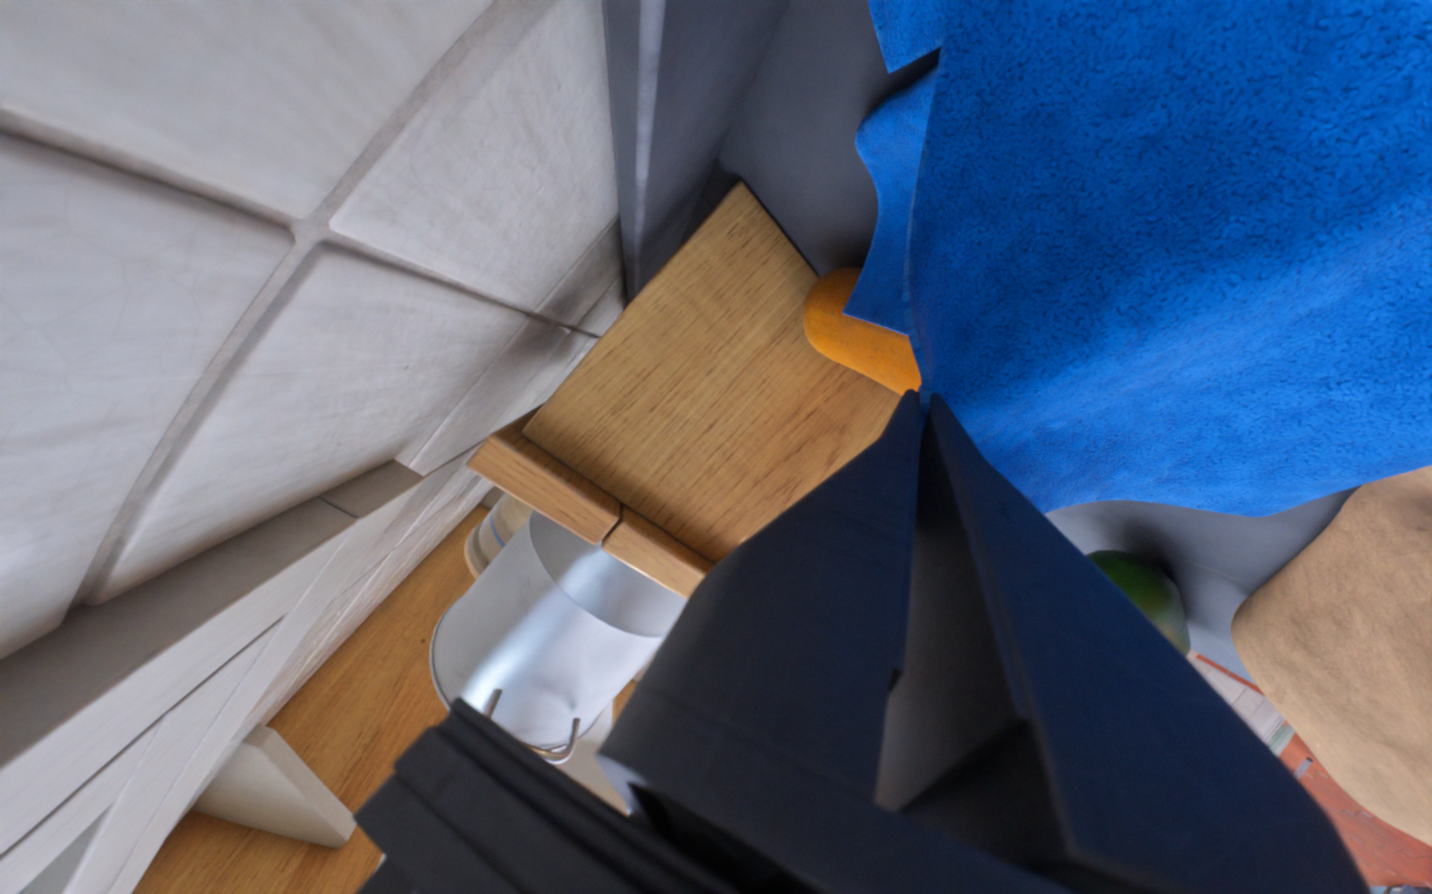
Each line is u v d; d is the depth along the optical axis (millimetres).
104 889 127
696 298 201
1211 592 178
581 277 228
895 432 63
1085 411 84
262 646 128
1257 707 1652
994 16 58
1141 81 53
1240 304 56
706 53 82
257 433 78
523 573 269
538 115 85
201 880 283
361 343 89
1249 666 147
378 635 595
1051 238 67
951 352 81
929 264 75
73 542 52
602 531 202
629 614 266
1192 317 59
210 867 294
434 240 87
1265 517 120
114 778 79
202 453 67
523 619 260
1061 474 97
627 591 260
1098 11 51
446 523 637
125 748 78
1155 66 51
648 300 195
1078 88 57
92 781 70
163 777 116
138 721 75
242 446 76
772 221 202
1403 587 73
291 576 108
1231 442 80
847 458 260
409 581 719
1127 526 191
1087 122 59
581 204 146
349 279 71
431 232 84
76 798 67
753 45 103
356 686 514
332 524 122
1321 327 57
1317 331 58
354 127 51
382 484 153
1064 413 85
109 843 102
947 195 72
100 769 72
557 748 291
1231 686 1766
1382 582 79
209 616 79
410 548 448
